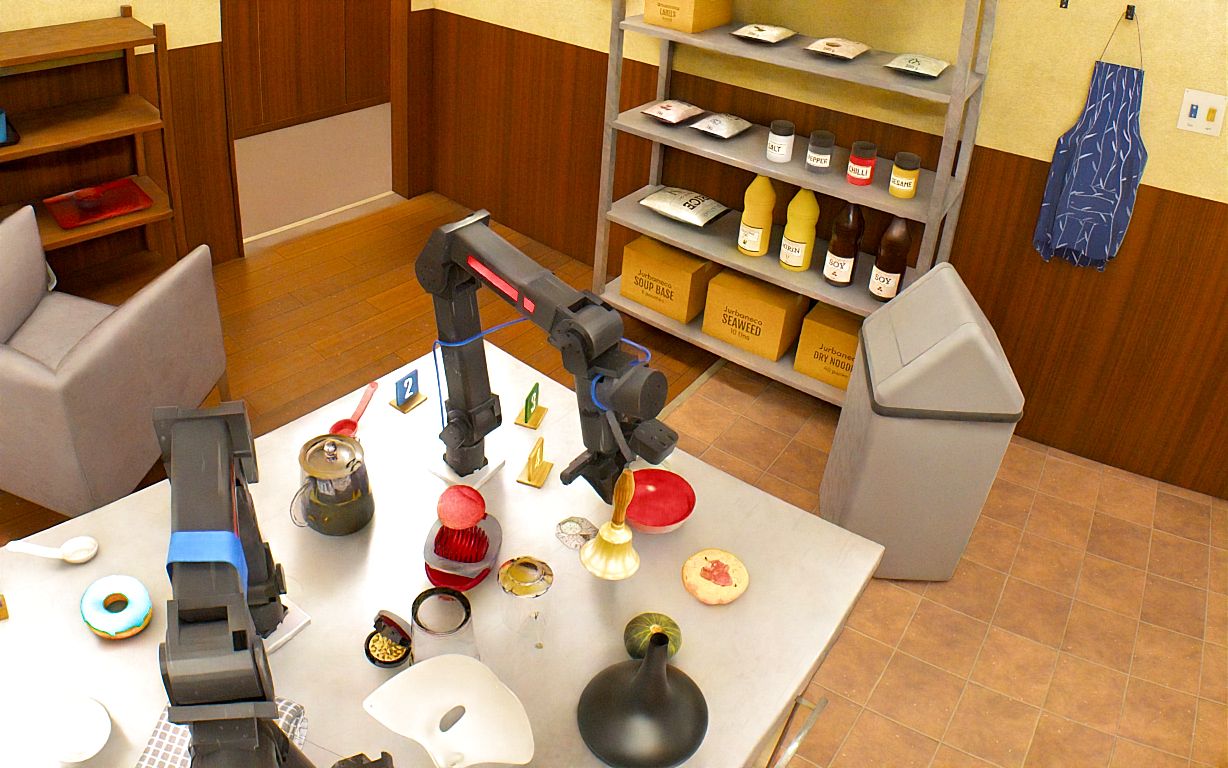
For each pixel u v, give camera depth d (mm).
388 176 4188
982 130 2242
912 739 1191
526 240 3586
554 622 834
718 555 934
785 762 692
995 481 1998
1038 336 2149
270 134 4638
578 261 3418
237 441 619
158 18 2765
